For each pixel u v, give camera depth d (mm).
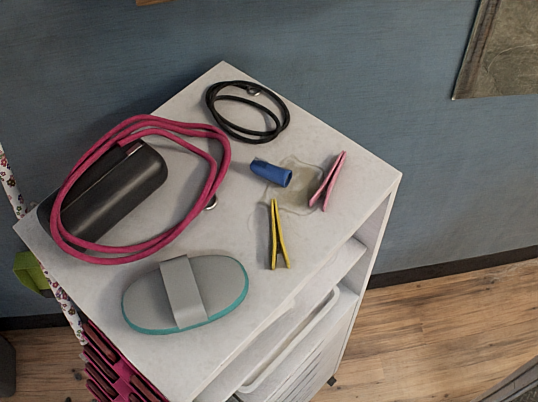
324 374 1314
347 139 708
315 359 1041
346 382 1529
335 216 642
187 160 695
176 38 779
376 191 661
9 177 775
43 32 721
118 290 593
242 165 688
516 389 966
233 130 721
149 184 637
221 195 663
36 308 1517
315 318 928
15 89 802
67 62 778
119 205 614
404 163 1142
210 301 552
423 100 975
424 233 1438
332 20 791
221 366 546
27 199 1056
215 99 733
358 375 1540
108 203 603
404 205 1293
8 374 1476
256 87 756
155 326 540
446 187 1251
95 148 637
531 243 1634
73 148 949
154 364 544
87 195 605
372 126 1021
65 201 601
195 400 704
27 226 643
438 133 1067
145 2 603
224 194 663
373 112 987
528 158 1195
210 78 780
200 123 720
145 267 609
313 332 946
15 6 670
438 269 1663
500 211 1402
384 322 1633
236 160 692
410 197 1266
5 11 673
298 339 907
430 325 1619
